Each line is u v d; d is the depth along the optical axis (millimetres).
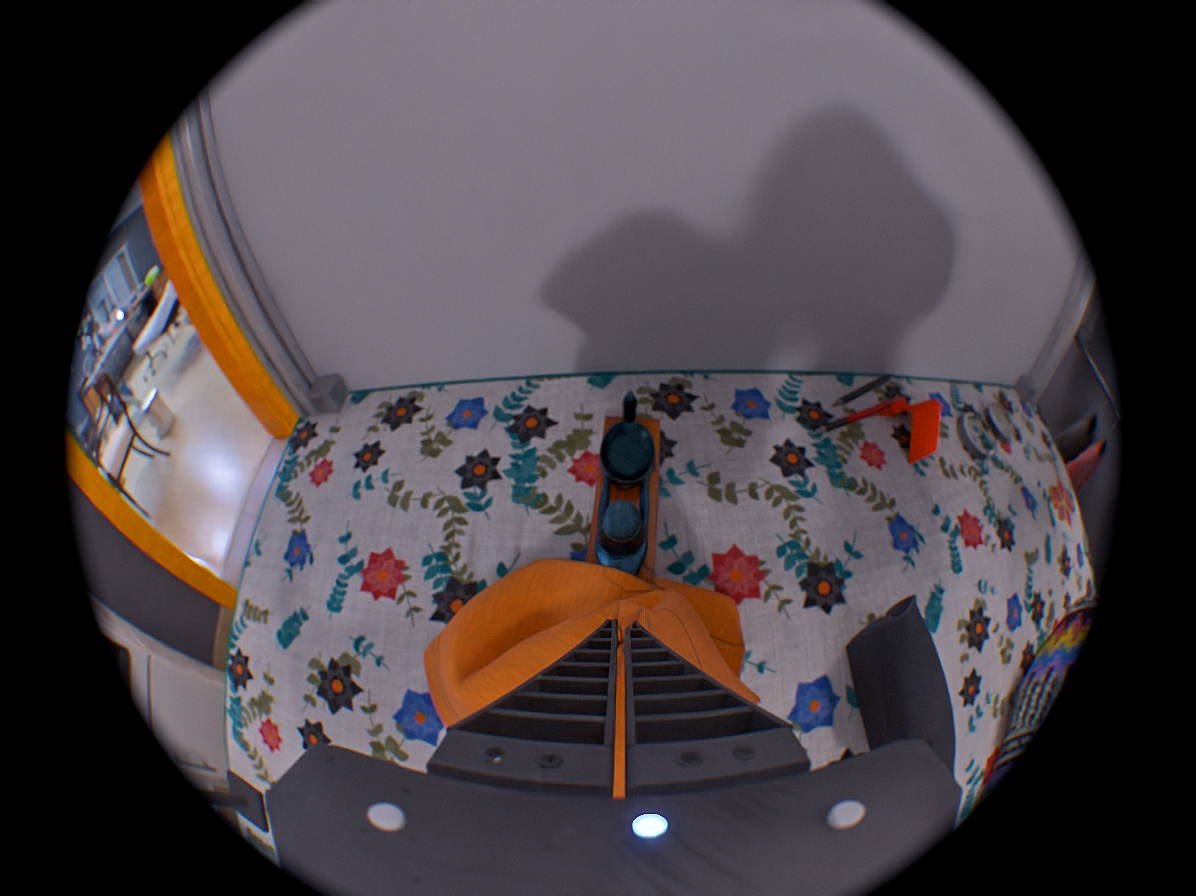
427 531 347
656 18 159
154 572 595
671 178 277
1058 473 310
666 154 260
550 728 72
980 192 203
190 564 792
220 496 1297
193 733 343
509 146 253
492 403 438
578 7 152
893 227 279
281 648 267
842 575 298
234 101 127
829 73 170
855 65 153
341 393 448
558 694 84
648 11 154
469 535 344
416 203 285
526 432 411
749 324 398
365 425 431
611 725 69
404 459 397
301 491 377
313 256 308
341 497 371
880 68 144
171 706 314
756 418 408
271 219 260
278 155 207
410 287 356
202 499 1286
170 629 596
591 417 418
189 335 2521
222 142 160
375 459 399
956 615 248
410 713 246
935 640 240
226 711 205
